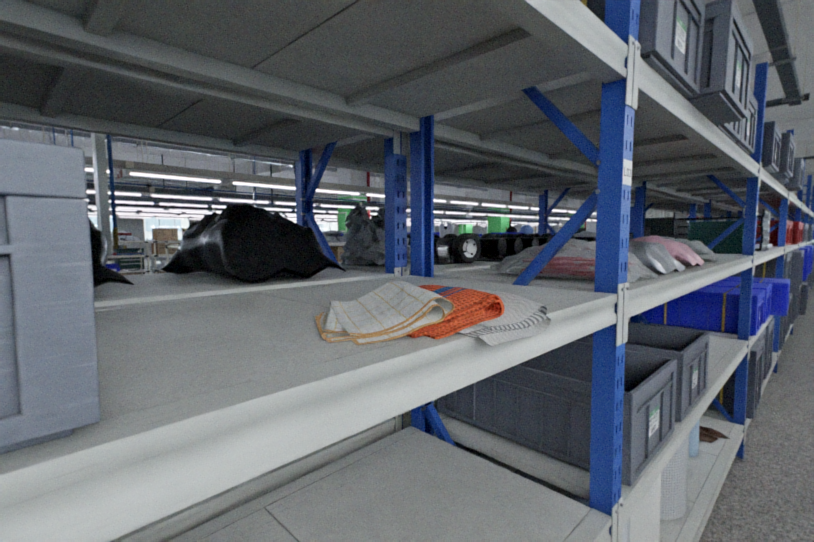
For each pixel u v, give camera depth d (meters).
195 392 0.332
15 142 0.229
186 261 1.275
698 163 2.064
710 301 2.612
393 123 1.154
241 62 0.833
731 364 1.996
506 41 0.716
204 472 0.295
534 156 1.713
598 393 0.908
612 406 0.889
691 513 1.667
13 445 0.244
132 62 0.752
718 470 1.967
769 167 2.386
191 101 1.073
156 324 0.590
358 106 1.046
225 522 0.892
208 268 1.257
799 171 3.445
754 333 2.473
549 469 1.082
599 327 0.806
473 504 0.943
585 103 1.101
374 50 0.778
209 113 1.176
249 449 0.320
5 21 0.618
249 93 0.983
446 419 1.372
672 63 0.952
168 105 1.107
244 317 0.635
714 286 2.896
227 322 0.599
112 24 0.650
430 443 1.215
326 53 0.790
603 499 0.916
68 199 0.246
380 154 1.764
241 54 0.796
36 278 0.238
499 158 1.730
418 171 1.242
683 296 2.702
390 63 0.836
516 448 1.187
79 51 0.765
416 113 1.176
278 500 0.964
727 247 2.577
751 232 2.348
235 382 0.354
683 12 1.012
